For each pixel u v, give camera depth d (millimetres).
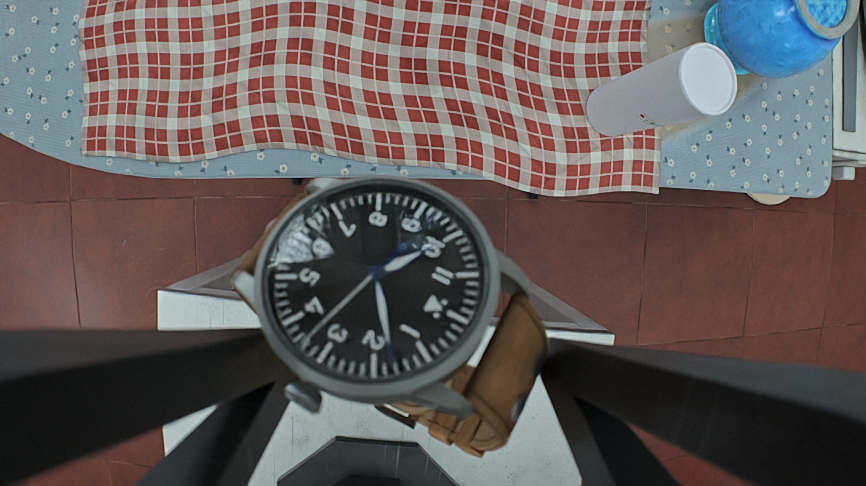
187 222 1226
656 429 54
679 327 1365
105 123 377
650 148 415
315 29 383
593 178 415
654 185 420
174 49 374
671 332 1365
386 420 440
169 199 1215
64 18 361
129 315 1244
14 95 366
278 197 1238
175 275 1241
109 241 1215
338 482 434
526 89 402
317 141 395
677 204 1318
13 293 1206
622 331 1351
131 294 1237
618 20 399
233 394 65
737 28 339
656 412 54
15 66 362
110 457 1291
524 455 455
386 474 438
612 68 404
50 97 370
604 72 404
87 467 1290
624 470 65
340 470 434
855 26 424
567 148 410
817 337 1422
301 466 431
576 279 1321
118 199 1204
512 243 1295
